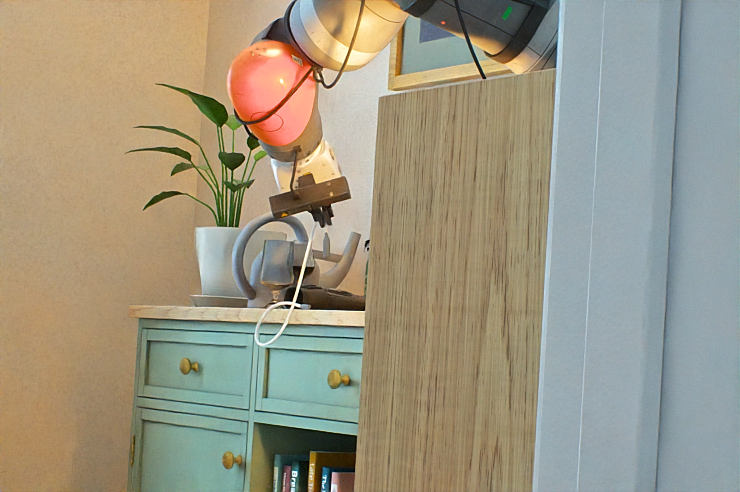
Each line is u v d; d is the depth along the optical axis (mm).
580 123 706
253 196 3862
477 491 907
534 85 896
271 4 3868
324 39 2484
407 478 960
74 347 3919
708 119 645
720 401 628
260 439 3079
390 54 3406
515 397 887
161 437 3374
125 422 3984
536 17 2338
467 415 919
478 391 913
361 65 2536
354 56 2500
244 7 3970
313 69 2581
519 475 879
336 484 2916
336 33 2469
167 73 4054
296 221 3271
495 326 906
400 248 984
